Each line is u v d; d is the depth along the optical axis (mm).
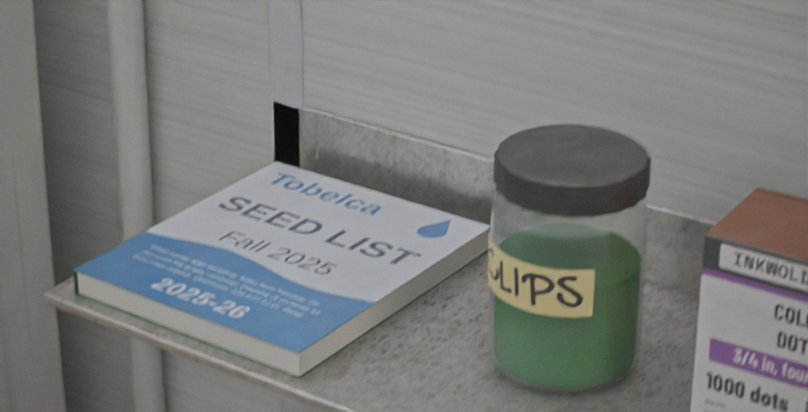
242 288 995
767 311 854
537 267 899
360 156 1122
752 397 875
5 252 1207
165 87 1200
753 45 950
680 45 975
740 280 856
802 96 944
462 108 1070
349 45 1102
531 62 1032
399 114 1098
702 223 1001
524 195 891
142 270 1013
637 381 939
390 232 1055
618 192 886
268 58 1141
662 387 934
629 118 1008
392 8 1074
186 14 1168
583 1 1000
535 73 1033
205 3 1156
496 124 1060
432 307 1007
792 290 843
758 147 969
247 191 1102
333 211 1078
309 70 1126
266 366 951
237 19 1145
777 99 953
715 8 955
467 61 1057
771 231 860
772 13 937
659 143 1003
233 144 1183
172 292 991
